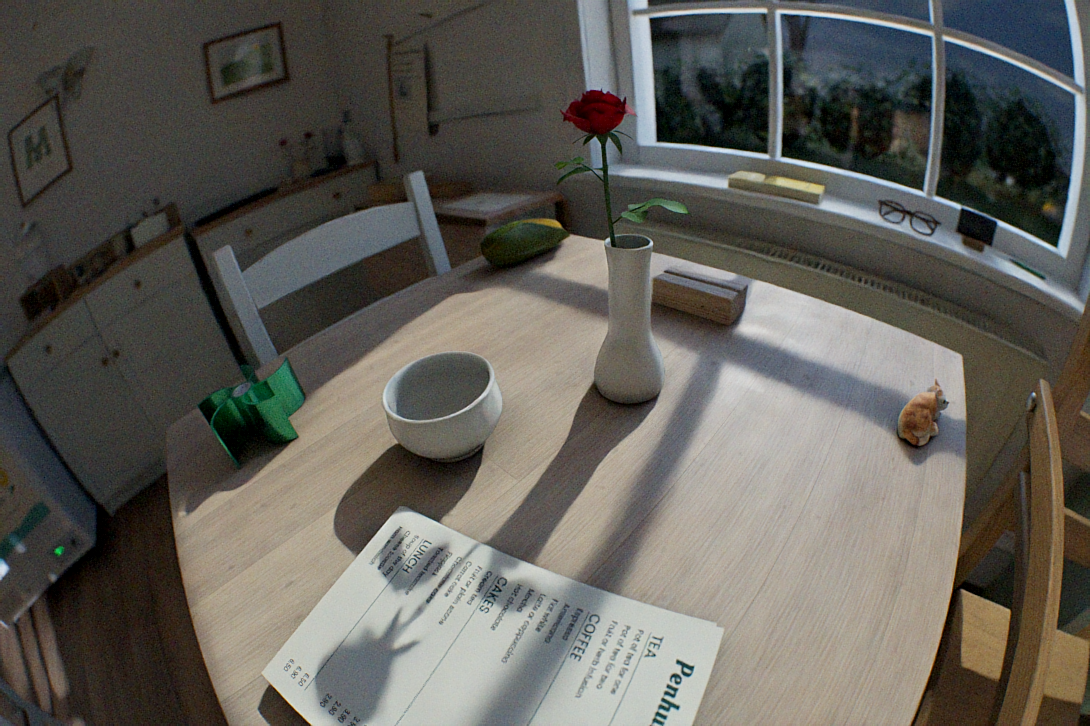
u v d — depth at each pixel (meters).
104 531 1.018
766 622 0.189
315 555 0.249
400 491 0.295
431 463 0.316
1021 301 0.443
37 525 0.638
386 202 1.283
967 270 0.488
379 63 1.346
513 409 0.360
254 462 0.327
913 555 0.195
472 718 0.151
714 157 0.888
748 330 0.426
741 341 0.411
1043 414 0.183
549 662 0.174
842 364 0.363
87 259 1.014
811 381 0.349
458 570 0.221
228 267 0.459
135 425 1.155
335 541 0.259
